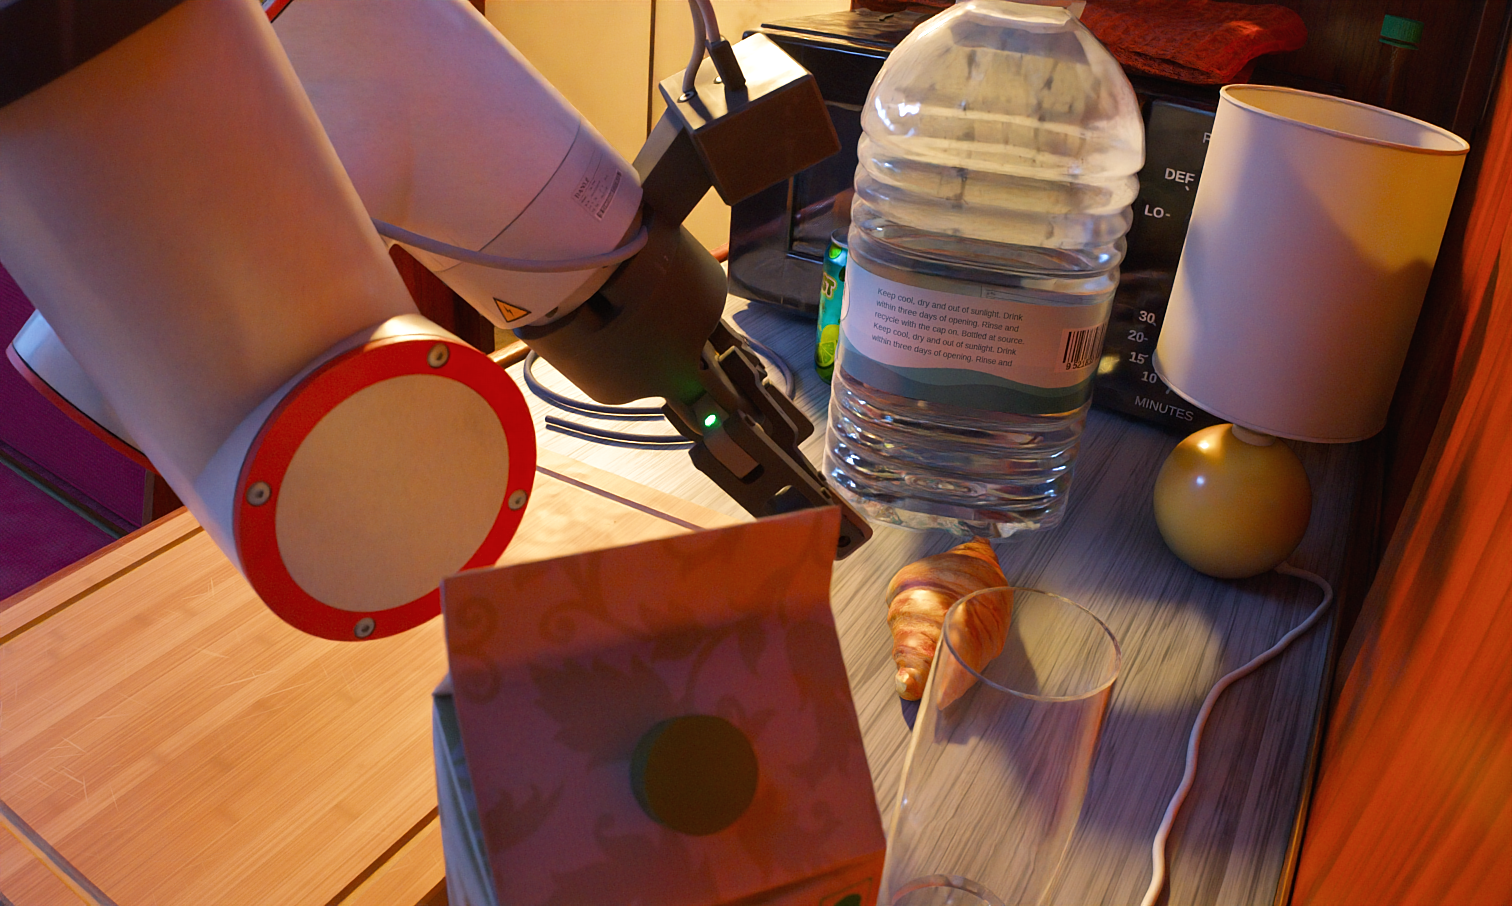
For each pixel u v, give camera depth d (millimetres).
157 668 482
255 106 204
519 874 167
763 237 906
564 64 2654
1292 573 639
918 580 567
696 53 381
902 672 531
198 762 435
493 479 273
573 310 392
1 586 1245
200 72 190
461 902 190
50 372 298
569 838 169
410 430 249
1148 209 733
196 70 189
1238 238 527
